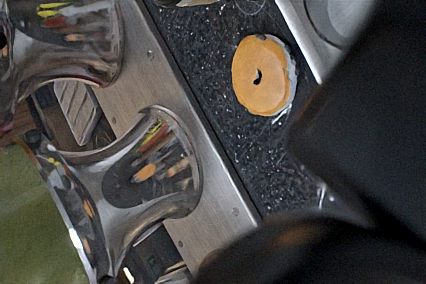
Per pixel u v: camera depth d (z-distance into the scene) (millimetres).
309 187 303
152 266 568
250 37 256
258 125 315
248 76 267
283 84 249
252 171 341
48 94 616
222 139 352
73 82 483
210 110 348
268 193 337
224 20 297
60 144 657
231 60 308
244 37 268
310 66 245
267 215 349
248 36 260
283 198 327
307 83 268
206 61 328
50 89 601
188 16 322
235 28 293
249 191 353
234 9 287
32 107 2838
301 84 272
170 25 341
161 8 341
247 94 274
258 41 250
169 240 497
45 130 2871
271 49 245
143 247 563
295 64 249
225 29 300
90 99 464
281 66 245
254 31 282
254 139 324
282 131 300
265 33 276
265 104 266
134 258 606
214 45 315
